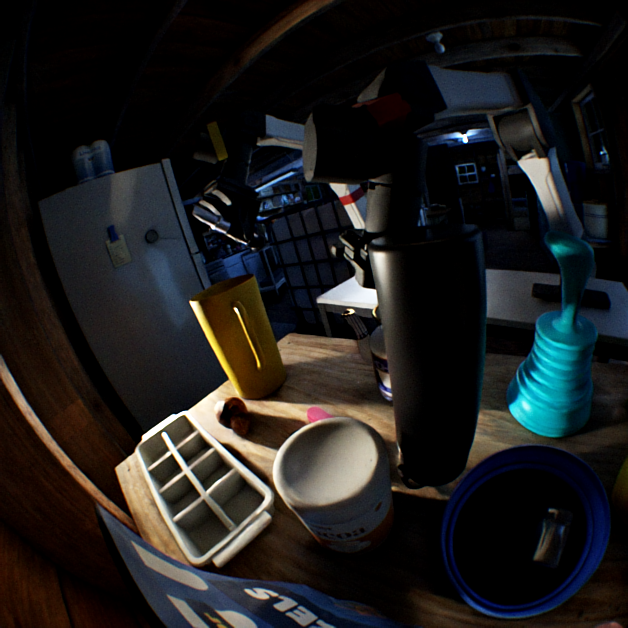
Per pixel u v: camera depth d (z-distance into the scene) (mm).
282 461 188
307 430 213
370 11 711
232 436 397
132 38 484
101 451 492
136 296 1070
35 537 115
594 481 112
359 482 154
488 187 5571
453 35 857
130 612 163
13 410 139
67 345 687
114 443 526
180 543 191
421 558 162
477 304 122
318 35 938
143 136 1496
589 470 123
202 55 864
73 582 122
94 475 464
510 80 167
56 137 805
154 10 380
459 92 175
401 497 231
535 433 222
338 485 157
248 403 472
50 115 596
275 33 763
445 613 102
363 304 680
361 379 445
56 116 642
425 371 142
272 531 231
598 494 100
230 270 4263
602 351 254
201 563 169
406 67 147
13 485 116
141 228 1052
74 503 177
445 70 162
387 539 192
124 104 838
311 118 176
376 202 225
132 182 972
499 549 132
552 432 202
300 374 516
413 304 128
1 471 108
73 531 164
